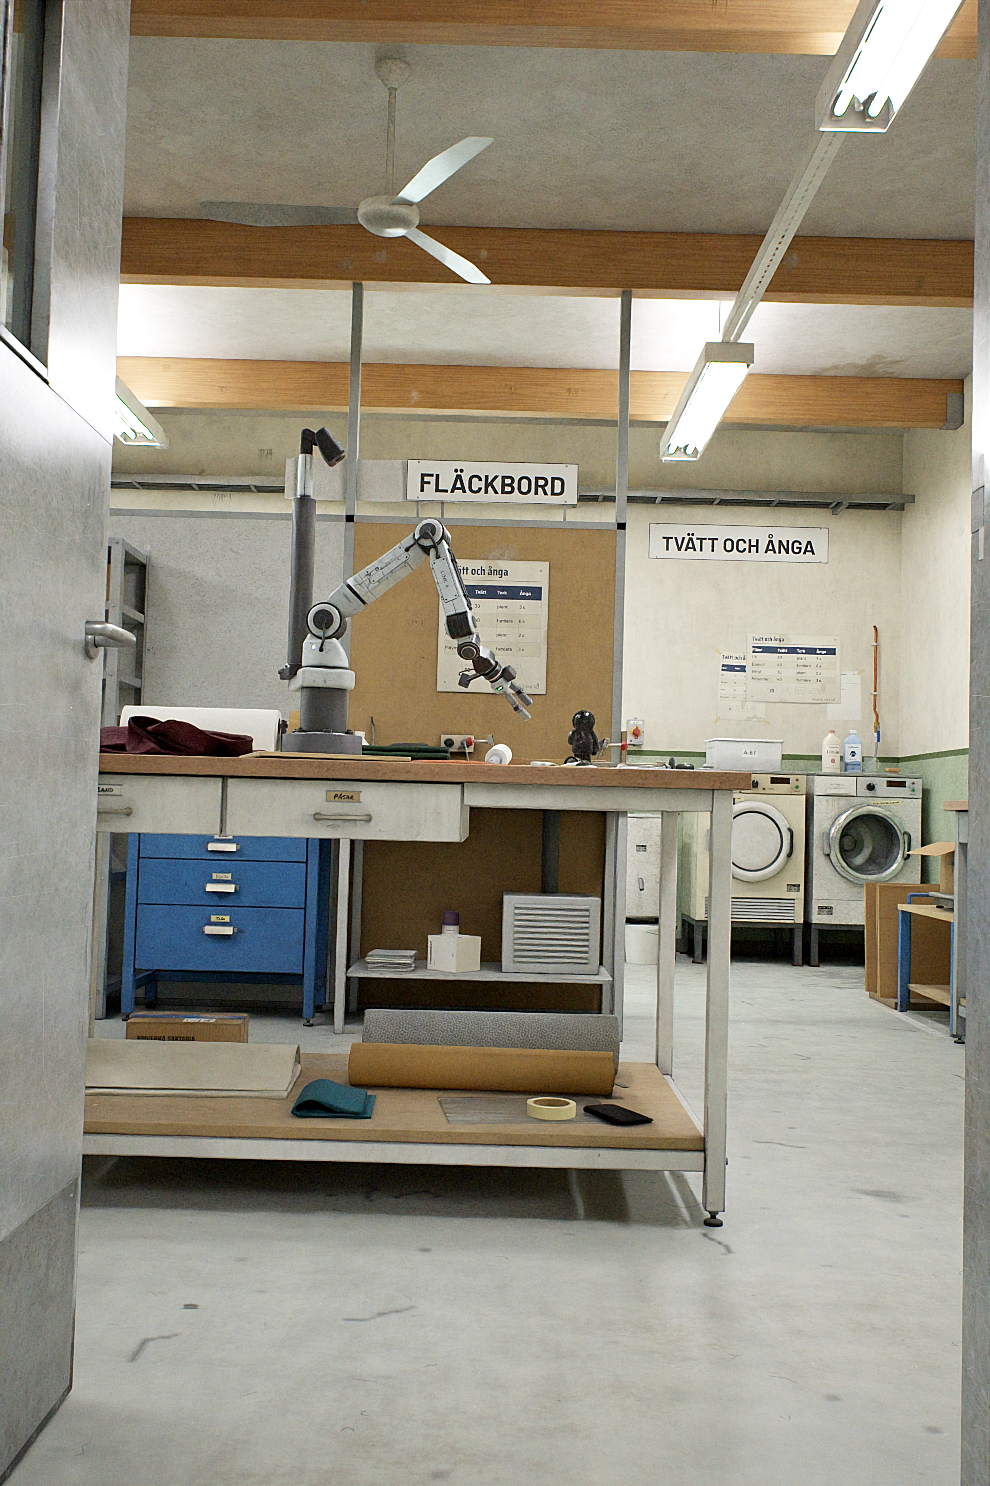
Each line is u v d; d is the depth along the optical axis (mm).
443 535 2826
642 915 7559
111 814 2669
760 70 4269
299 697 5396
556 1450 1690
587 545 5425
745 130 4643
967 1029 907
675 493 7945
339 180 5096
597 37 3702
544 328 6584
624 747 3331
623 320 5467
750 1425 1775
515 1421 1767
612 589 5417
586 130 4673
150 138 4816
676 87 4382
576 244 5456
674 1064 4366
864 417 7146
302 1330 2055
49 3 1602
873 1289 2307
